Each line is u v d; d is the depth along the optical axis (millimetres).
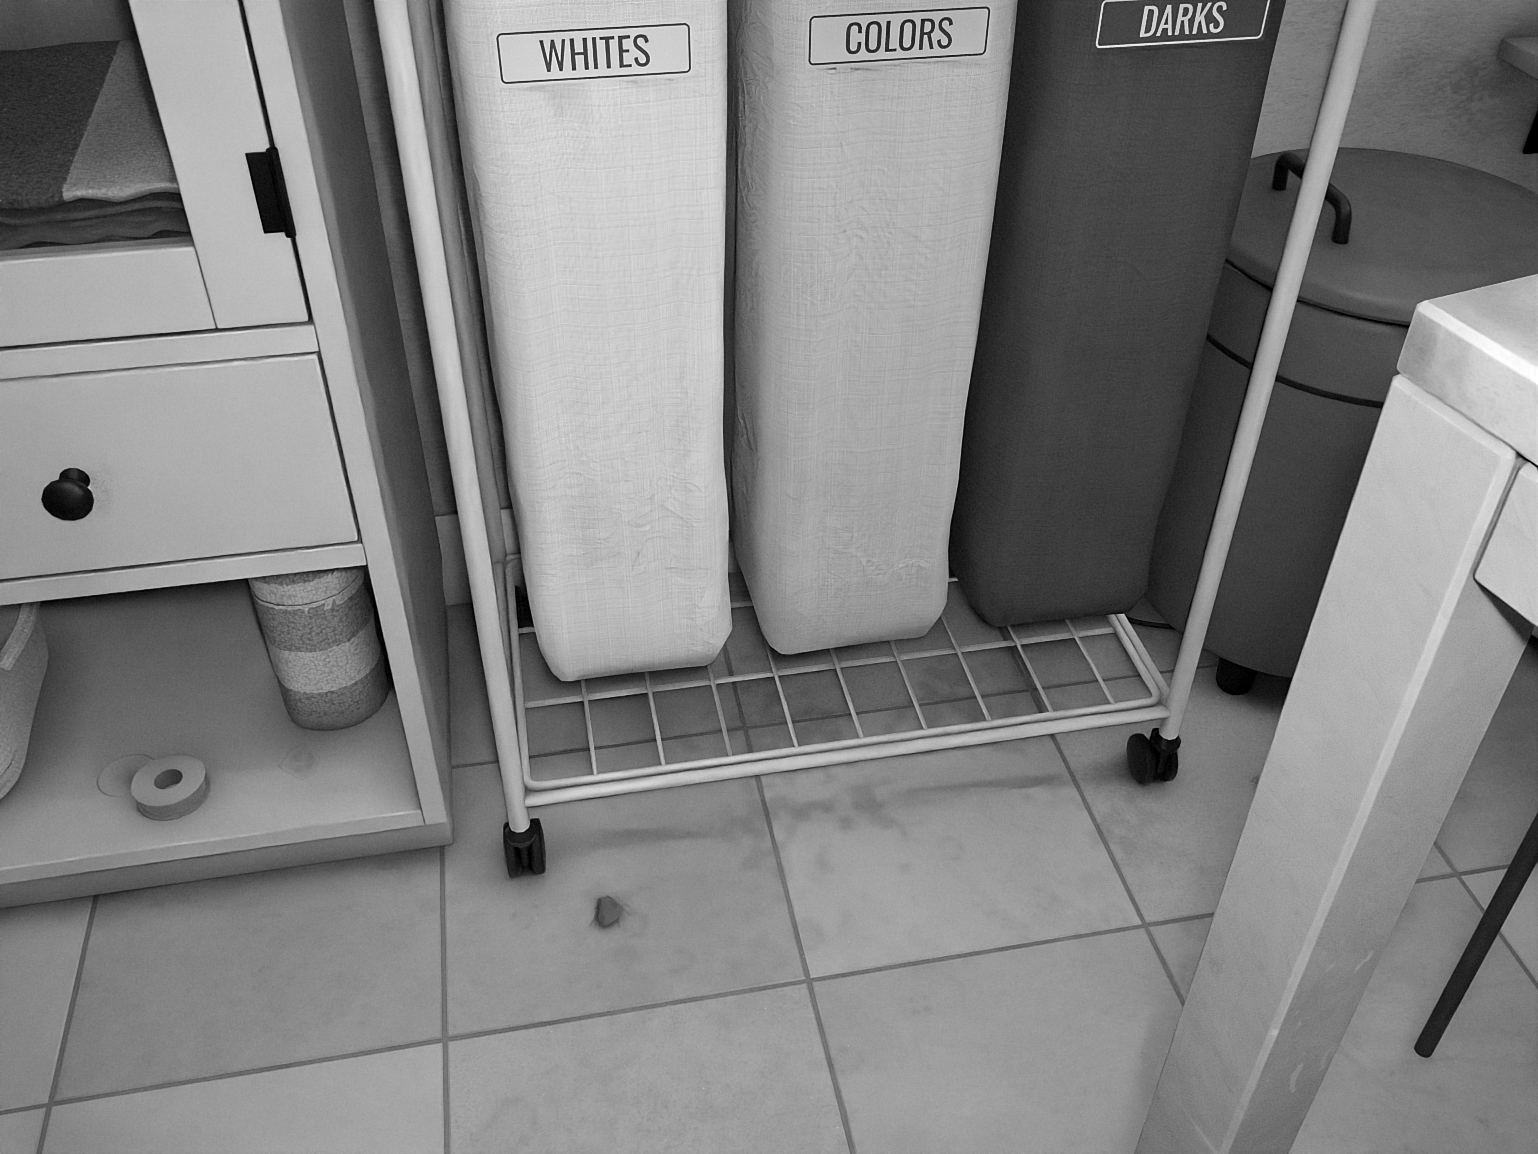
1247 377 1241
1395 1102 1107
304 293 909
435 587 1388
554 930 1228
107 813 1211
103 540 987
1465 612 279
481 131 867
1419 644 286
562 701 1299
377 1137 1078
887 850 1301
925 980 1191
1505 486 258
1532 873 1286
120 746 1273
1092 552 1187
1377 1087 1117
